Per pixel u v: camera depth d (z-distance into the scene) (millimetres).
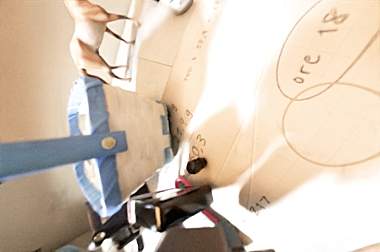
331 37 73
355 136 69
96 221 150
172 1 144
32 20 204
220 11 129
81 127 189
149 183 242
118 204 95
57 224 472
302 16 82
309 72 84
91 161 196
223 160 136
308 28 81
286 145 97
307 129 87
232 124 128
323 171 81
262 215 110
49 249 505
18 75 222
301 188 90
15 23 196
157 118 155
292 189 94
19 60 215
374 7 62
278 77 99
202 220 145
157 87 211
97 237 137
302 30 84
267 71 104
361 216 67
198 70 153
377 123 62
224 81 131
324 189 80
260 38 105
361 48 65
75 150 67
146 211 90
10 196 310
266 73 105
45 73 251
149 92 228
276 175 103
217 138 140
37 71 239
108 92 97
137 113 126
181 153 178
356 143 68
